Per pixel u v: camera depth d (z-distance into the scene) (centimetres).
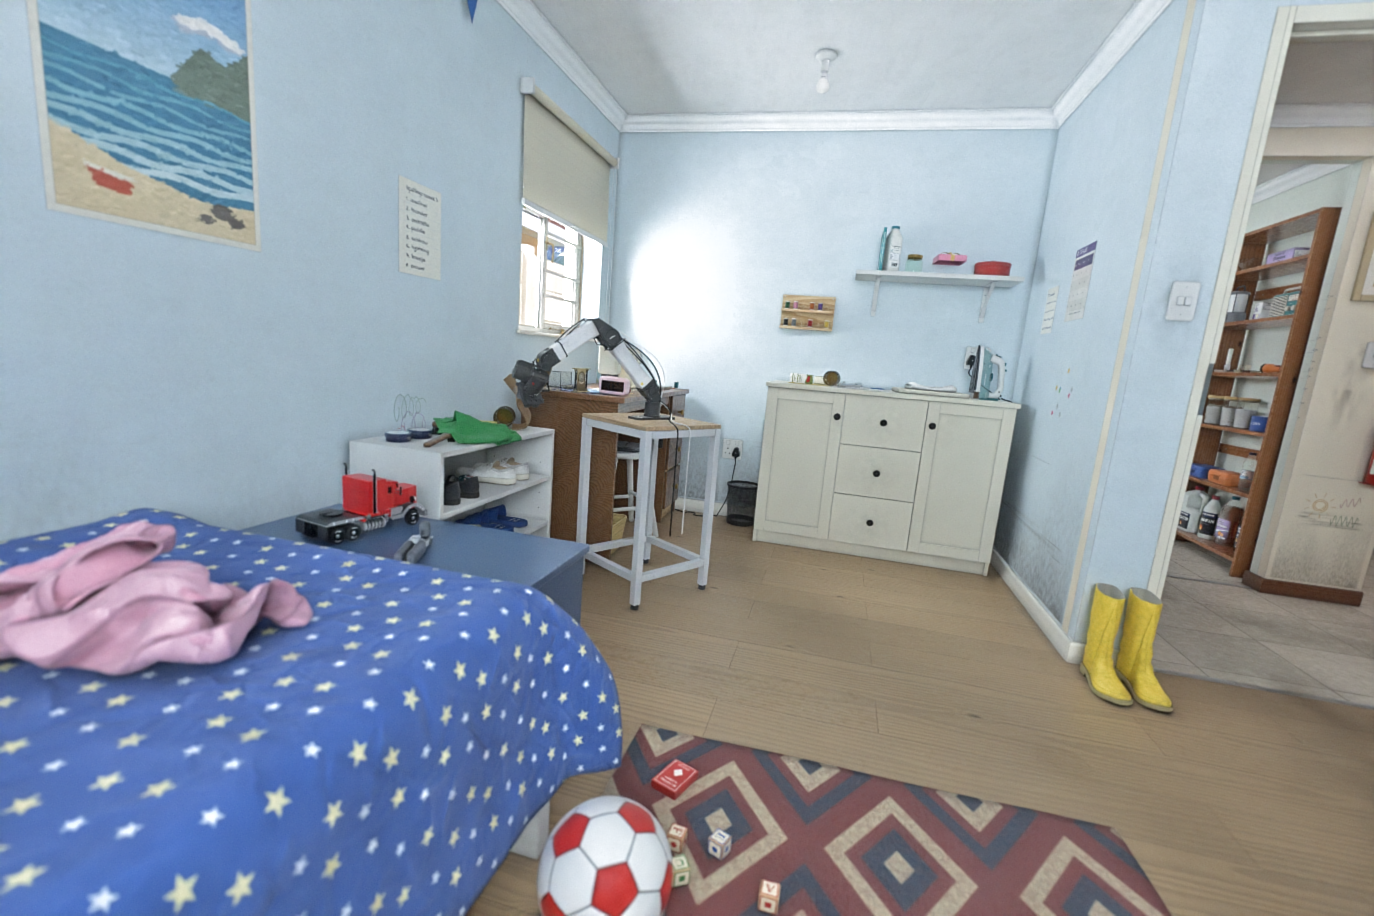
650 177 353.7
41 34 105.8
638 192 356.7
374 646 80.4
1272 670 218.3
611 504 263.9
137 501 129.5
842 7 226.5
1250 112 177.4
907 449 296.3
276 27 146.6
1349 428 288.8
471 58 217.7
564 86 284.6
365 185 178.4
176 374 134.0
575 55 279.3
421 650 79.5
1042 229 305.9
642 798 129.1
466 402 239.6
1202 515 373.6
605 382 263.9
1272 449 317.3
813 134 328.3
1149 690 186.9
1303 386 296.4
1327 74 245.0
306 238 161.5
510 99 243.9
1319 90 257.9
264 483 158.1
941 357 329.0
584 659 108.8
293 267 158.8
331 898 60.9
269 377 155.9
